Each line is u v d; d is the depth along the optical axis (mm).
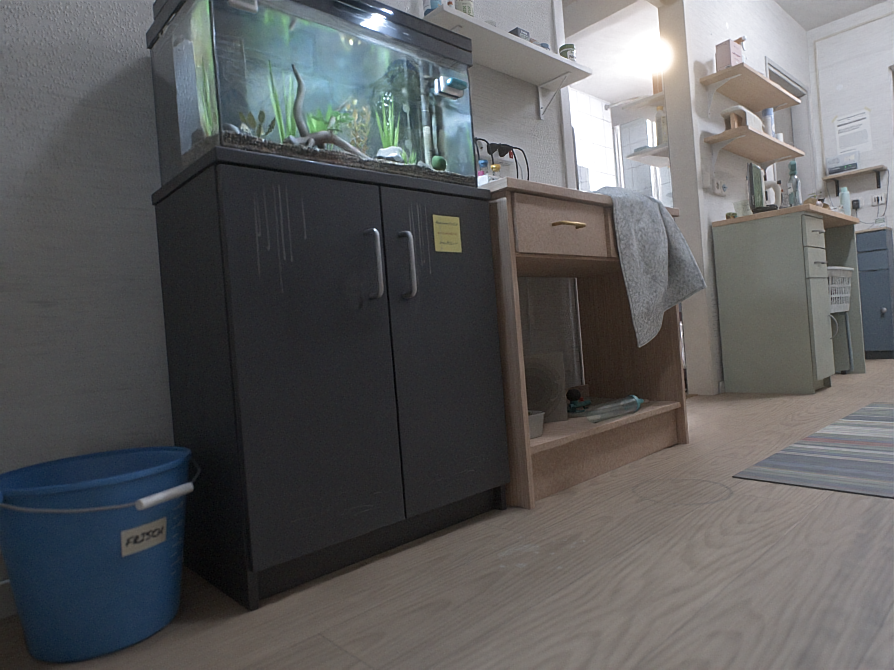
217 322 950
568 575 967
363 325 1077
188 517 1115
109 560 815
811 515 1153
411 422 1142
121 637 833
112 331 1115
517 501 1355
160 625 883
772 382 2818
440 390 1198
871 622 754
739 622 780
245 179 936
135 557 838
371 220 1101
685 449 1797
